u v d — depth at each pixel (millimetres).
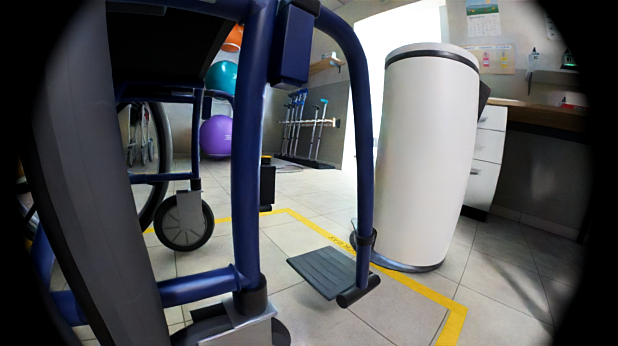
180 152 2364
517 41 750
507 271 449
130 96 318
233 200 127
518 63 799
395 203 529
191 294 112
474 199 950
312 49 2703
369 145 198
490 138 840
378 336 300
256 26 98
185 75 348
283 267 513
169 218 447
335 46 2316
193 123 441
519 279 393
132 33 144
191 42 204
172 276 389
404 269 511
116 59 198
